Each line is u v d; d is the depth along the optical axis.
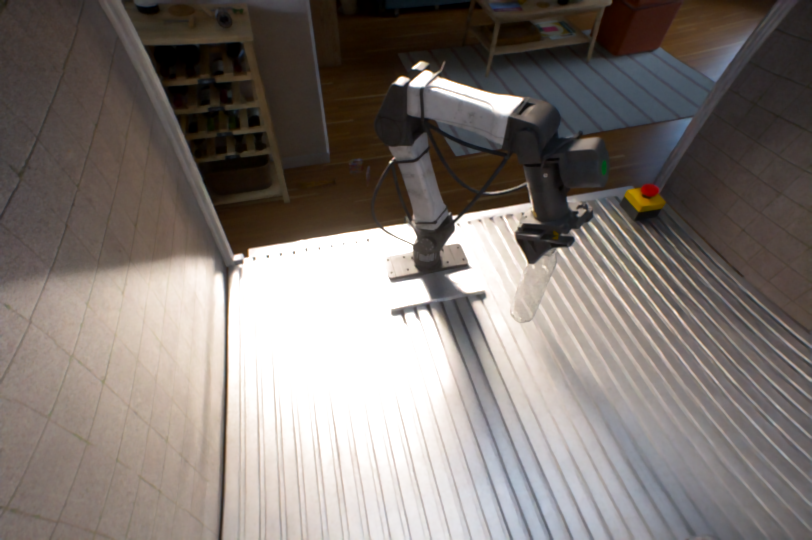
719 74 3.508
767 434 0.859
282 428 0.824
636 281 1.076
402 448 0.807
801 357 0.969
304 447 0.804
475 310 1.004
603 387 0.898
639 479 0.796
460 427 0.834
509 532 0.734
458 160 2.781
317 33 3.296
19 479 0.348
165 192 0.724
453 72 3.492
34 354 0.367
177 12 1.887
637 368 0.935
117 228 0.531
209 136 2.084
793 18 0.958
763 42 0.996
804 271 0.987
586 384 0.899
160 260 0.646
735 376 0.927
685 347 0.971
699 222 1.180
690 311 1.024
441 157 0.806
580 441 0.836
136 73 0.711
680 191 1.218
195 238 0.845
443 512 0.753
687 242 1.164
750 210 1.055
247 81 2.257
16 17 0.464
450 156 2.806
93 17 0.617
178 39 1.759
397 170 2.699
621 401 0.880
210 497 0.700
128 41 0.688
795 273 1.001
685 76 3.492
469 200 2.540
